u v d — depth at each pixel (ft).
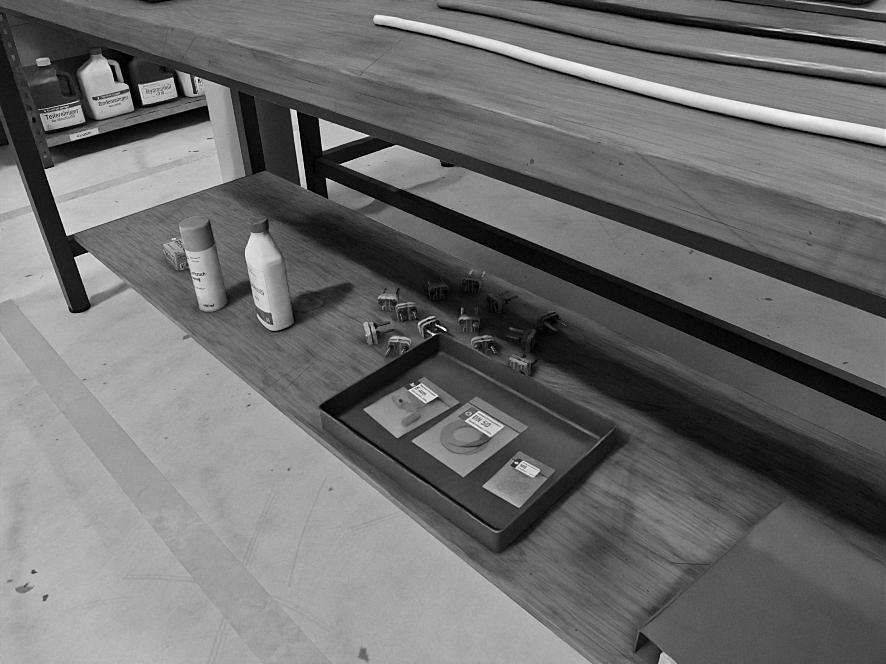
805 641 2.660
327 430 3.946
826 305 6.302
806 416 5.085
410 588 3.988
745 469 3.654
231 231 6.153
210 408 5.342
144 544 4.283
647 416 4.020
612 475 3.650
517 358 4.328
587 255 7.184
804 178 1.220
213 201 6.707
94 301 6.695
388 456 3.578
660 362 4.435
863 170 1.246
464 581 4.017
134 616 3.866
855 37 2.003
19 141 5.620
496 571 3.181
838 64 1.868
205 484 4.691
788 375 4.608
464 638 3.720
